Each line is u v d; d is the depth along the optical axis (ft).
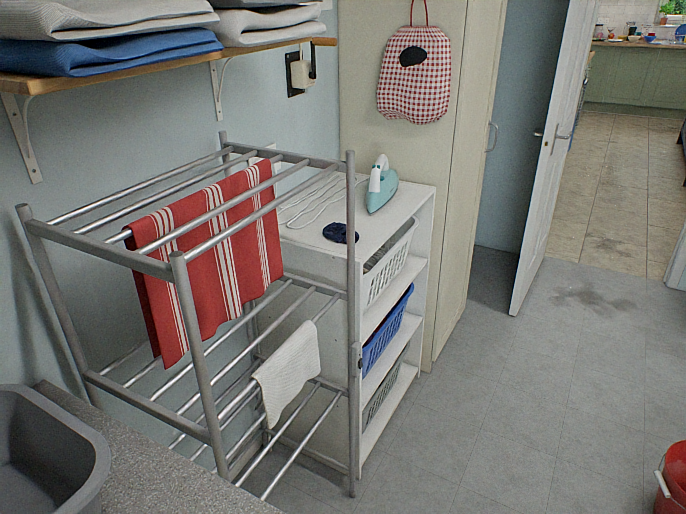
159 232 3.055
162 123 3.937
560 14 8.574
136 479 2.809
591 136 18.897
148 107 3.784
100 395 4.024
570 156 16.853
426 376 7.659
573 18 6.470
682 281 9.555
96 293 3.760
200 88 4.207
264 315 5.522
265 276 4.227
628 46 20.254
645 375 7.607
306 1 3.583
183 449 5.166
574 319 8.871
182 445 5.135
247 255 3.895
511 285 9.877
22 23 2.125
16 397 2.768
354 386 4.986
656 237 11.581
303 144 5.843
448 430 6.740
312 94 5.763
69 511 2.128
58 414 2.607
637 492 5.892
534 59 9.087
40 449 2.839
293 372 3.880
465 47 5.297
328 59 5.894
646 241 11.430
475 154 6.847
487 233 11.131
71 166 3.344
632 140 18.367
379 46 5.752
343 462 6.066
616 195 13.821
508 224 10.787
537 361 7.919
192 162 3.920
